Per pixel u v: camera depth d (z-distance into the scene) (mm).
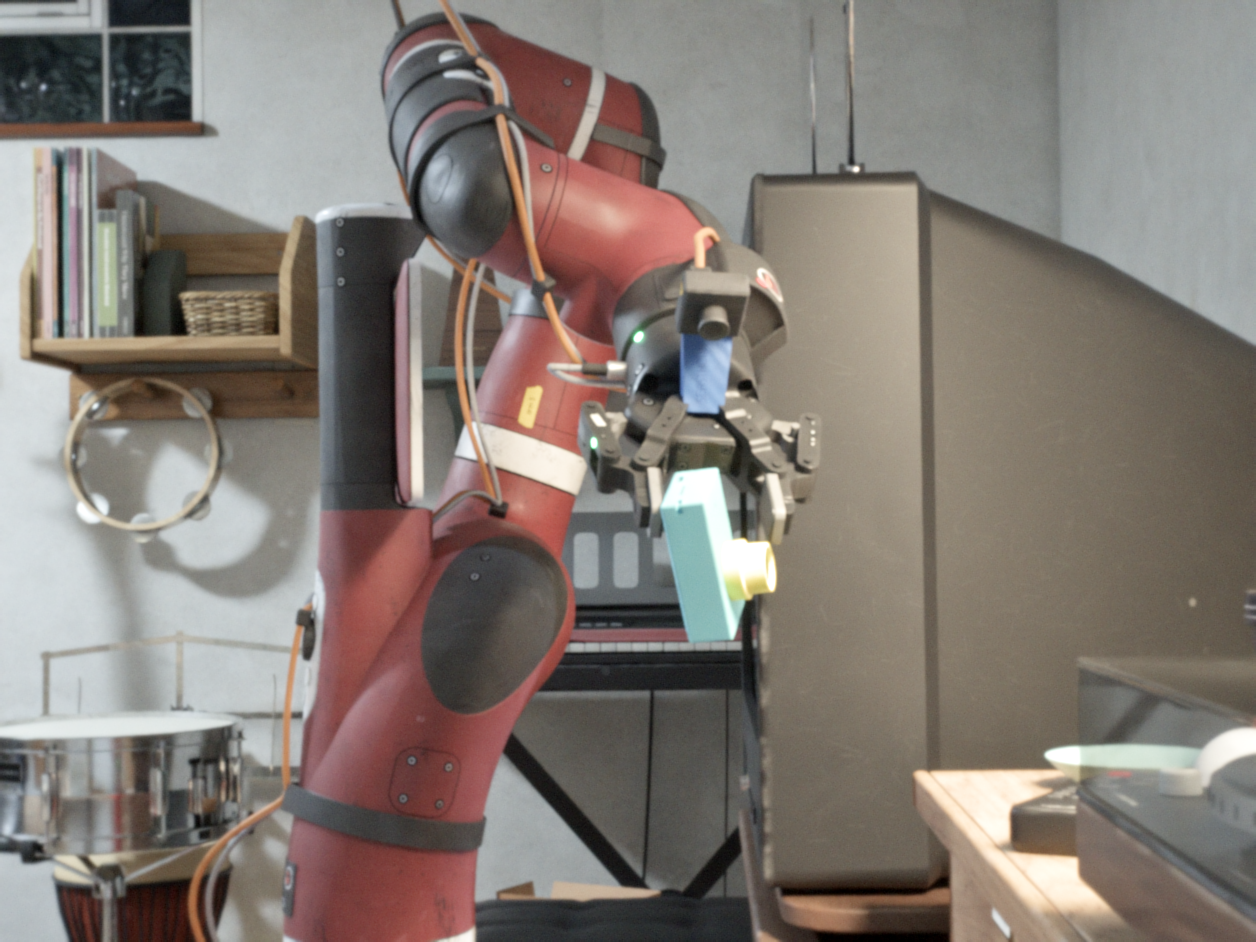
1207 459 1669
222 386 3369
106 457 3391
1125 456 1631
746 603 2170
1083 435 1617
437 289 3381
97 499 3308
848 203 1571
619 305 1208
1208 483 1668
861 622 1561
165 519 3273
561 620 1434
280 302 3125
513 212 1221
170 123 3384
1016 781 1376
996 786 1351
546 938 2395
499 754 1410
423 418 3376
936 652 1569
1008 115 3358
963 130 3360
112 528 3388
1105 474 1622
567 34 3386
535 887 3348
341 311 1407
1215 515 1671
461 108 1297
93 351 3155
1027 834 1070
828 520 1565
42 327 3148
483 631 1374
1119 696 1620
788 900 1559
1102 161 3003
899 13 3369
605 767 3349
